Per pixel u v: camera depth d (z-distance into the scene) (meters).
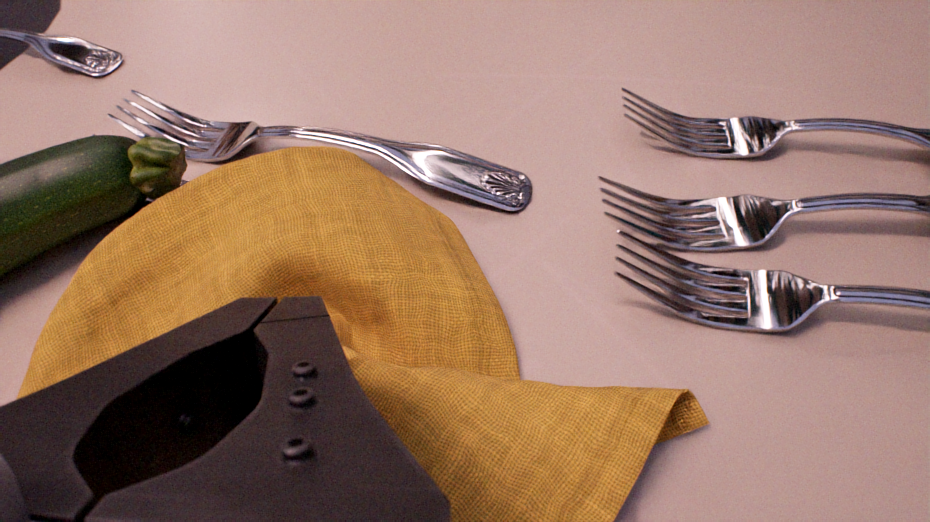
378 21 0.332
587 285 0.214
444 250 0.207
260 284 0.186
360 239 0.192
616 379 0.190
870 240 0.224
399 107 0.281
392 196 0.214
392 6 0.343
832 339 0.196
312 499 0.068
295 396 0.088
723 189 0.243
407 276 0.189
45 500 0.067
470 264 0.211
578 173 0.250
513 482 0.157
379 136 0.268
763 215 0.223
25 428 0.082
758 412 0.181
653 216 0.234
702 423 0.174
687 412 0.175
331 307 0.198
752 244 0.218
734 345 0.196
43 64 0.323
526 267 0.219
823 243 0.223
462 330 0.188
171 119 0.282
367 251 0.190
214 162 0.261
